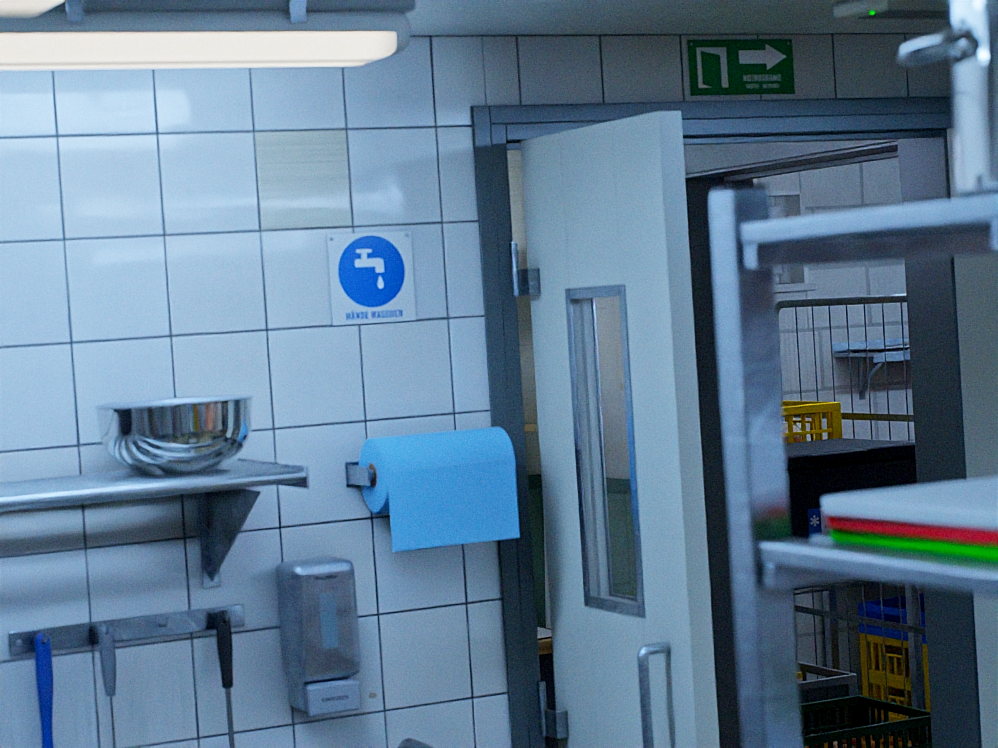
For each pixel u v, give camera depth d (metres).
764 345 1.943
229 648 3.509
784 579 1.924
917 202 4.314
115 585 3.471
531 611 3.771
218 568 3.495
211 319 3.538
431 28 3.611
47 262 3.425
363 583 3.650
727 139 4.000
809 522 5.881
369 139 3.655
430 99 3.702
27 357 3.411
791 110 3.995
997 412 4.044
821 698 6.391
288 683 3.576
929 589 4.367
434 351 3.705
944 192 4.214
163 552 3.504
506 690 3.762
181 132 3.519
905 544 1.820
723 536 5.432
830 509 1.890
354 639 3.541
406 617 3.683
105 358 3.464
